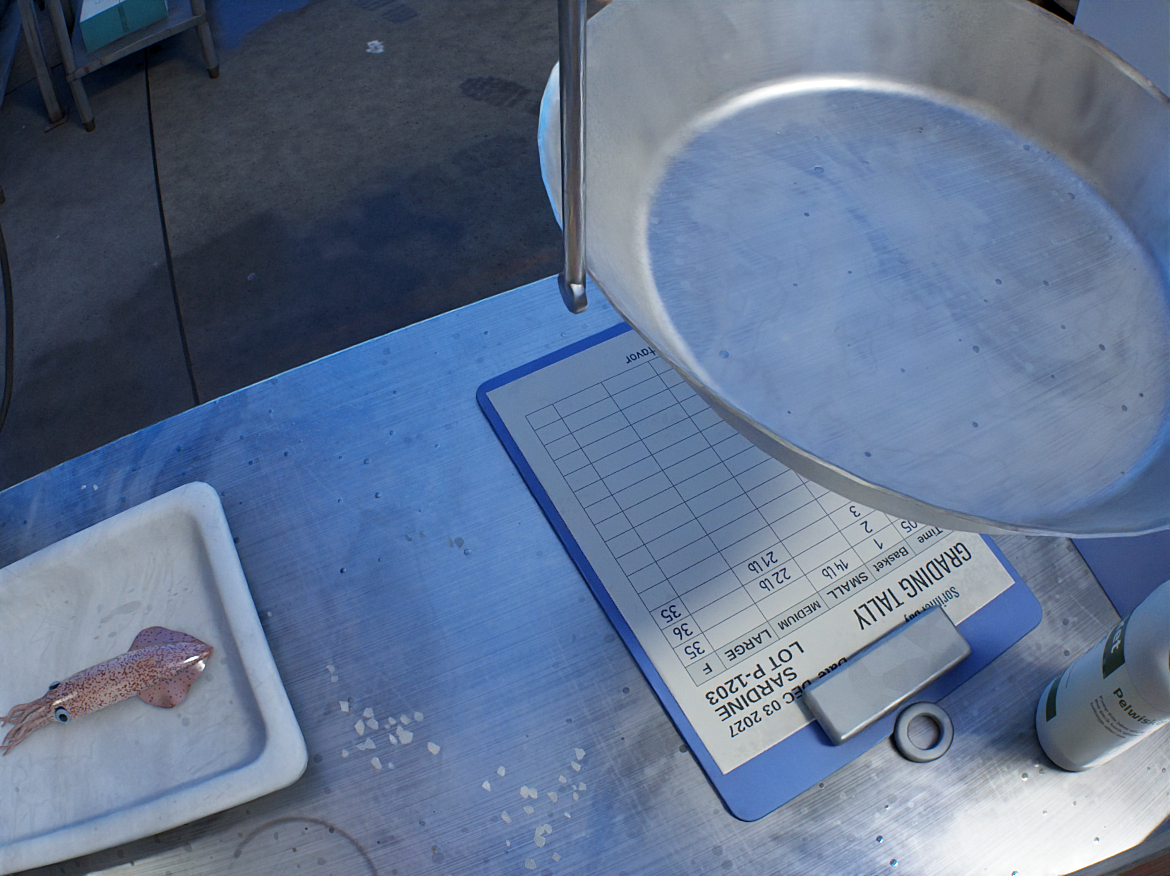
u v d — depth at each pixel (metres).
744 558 0.531
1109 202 0.386
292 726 0.450
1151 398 0.326
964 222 0.380
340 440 0.582
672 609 0.514
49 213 2.017
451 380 0.608
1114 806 0.438
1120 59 0.363
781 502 0.551
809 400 0.326
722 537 0.539
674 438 0.577
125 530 0.512
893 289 0.356
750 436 0.279
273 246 1.907
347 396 0.601
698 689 0.487
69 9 2.541
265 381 0.608
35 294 1.856
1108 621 0.507
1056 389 0.330
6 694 0.469
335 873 0.432
